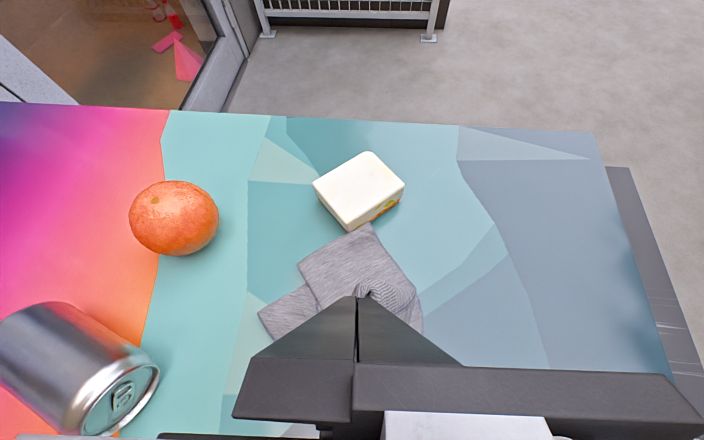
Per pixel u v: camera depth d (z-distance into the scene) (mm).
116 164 374
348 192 295
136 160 375
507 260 293
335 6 1803
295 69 1743
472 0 1980
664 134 1397
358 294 142
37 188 362
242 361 263
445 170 346
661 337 258
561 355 253
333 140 375
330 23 1899
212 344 270
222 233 322
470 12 1919
